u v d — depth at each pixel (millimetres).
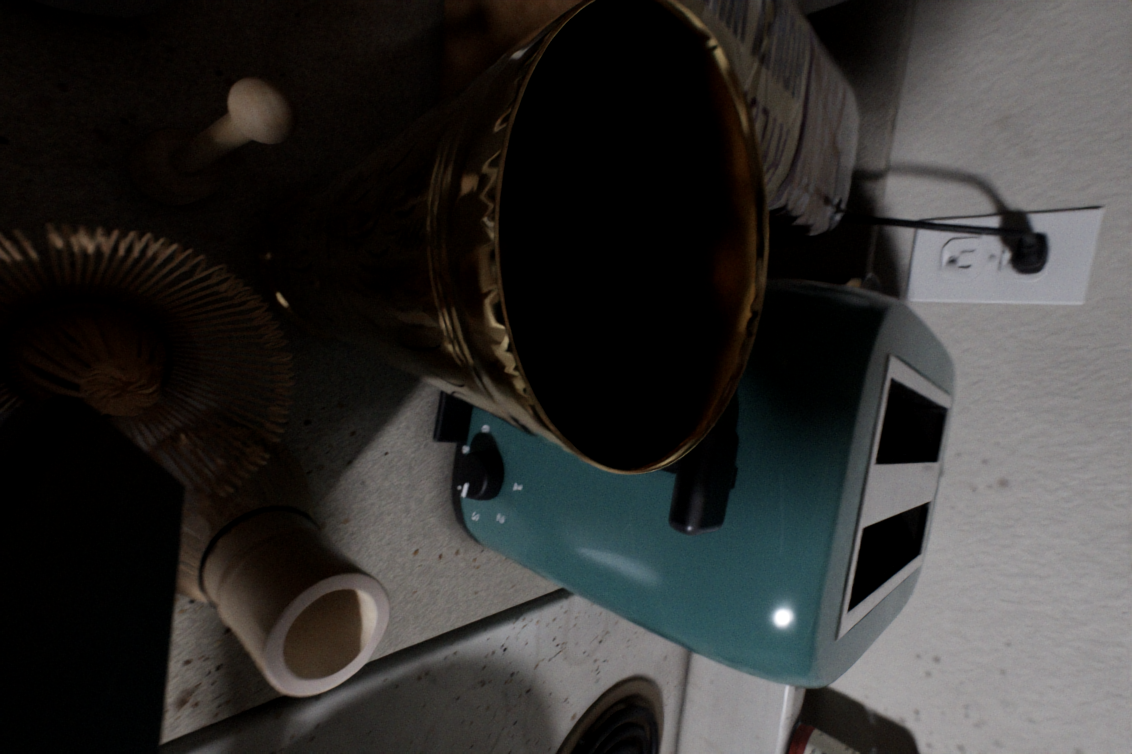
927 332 231
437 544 282
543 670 362
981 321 424
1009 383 412
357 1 215
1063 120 395
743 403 176
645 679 469
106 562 54
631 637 442
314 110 209
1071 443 387
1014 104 414
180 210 182
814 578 163
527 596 340
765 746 470
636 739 472
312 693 127
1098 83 384
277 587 126
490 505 252
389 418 251
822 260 488
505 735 343
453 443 280
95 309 133
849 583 183
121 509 59
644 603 197
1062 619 389
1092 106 385
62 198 161
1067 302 388
